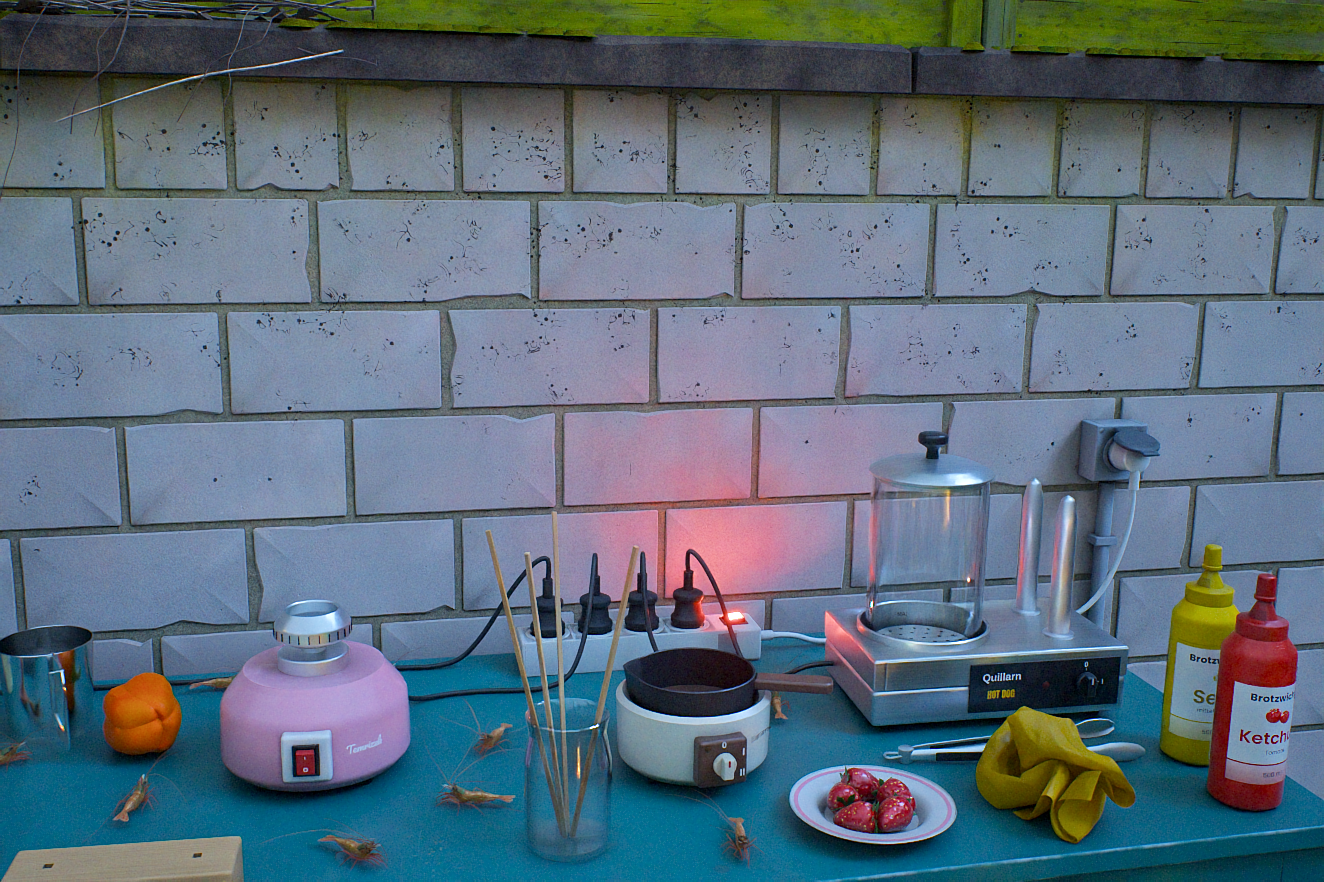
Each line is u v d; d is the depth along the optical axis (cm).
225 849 107.6
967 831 121.5
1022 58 162.1
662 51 152.4
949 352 172.0
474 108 152.8
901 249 167.7
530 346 159.7
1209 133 173.9
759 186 162.0
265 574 158.1
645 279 161.2
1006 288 171.9
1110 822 123.6
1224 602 132.5
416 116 151.6
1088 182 171.5
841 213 165.0
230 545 156.6
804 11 168.1
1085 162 170.9
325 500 158.0
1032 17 174.7
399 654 163.8
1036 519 152.2
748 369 166.4
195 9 146.1
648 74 152.5
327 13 146.3
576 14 162.0
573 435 163.1
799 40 168.7
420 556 161.9
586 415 163.0
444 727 141.9
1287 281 180.8
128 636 156.3
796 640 169.0
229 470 154.8
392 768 132.3
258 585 158.5
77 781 128.6
